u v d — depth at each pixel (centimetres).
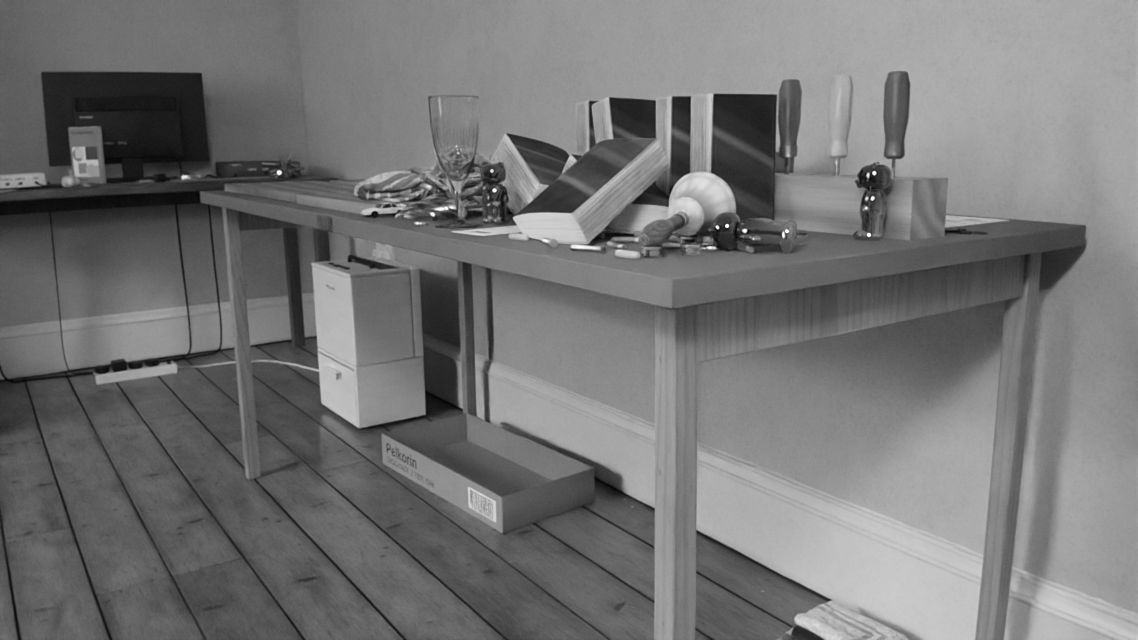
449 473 214.0
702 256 93.1
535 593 172.7
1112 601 126.4
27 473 236.9
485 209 129.9
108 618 164.3
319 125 369.0
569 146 224.2
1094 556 128.1
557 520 204.9
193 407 295.8
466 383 265.4
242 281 223.4
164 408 295.0
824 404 166.6
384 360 269.0
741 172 116.1
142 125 326.4
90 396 309.5
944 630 148.4
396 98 304.7
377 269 267.9
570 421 235.4
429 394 306.9
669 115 119.0
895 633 150.1
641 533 197.8
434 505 214.4
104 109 320.9
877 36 147.9
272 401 301.4
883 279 103.6
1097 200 122.1
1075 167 124.1
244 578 180.1
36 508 214.0
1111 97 118.7
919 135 143.8
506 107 246.8
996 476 128.8
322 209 160.3
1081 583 130.1
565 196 106.1
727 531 189.8
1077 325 126.6
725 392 188.1
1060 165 125.8
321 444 258.3
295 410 291.0
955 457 145.5
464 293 260.1
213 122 362.1
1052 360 130.3
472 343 264.3
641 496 213.4
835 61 155.4
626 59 201.7
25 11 317.2
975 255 105.7
